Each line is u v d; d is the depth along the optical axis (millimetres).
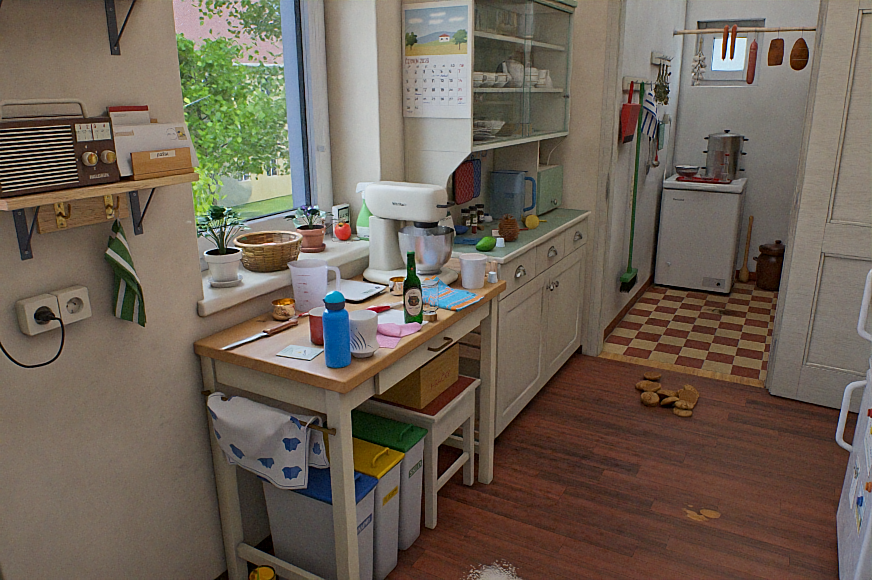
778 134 4956
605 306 3807
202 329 1817
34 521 1449
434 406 2234
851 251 2939
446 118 2483
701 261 4922
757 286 5129
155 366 1692
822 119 2875
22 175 1219
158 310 1677
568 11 3215
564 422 3052
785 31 4756
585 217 3435
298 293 2161
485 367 2434
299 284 2159
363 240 2510
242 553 1980
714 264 4881
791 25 4728
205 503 1915
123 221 1552
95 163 1330
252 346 1759
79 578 1570
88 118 1320
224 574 2018
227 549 1995
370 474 1914
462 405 2376
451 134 2490
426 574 2088
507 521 2347
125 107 1491
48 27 1330
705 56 4663
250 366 1696
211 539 1955
